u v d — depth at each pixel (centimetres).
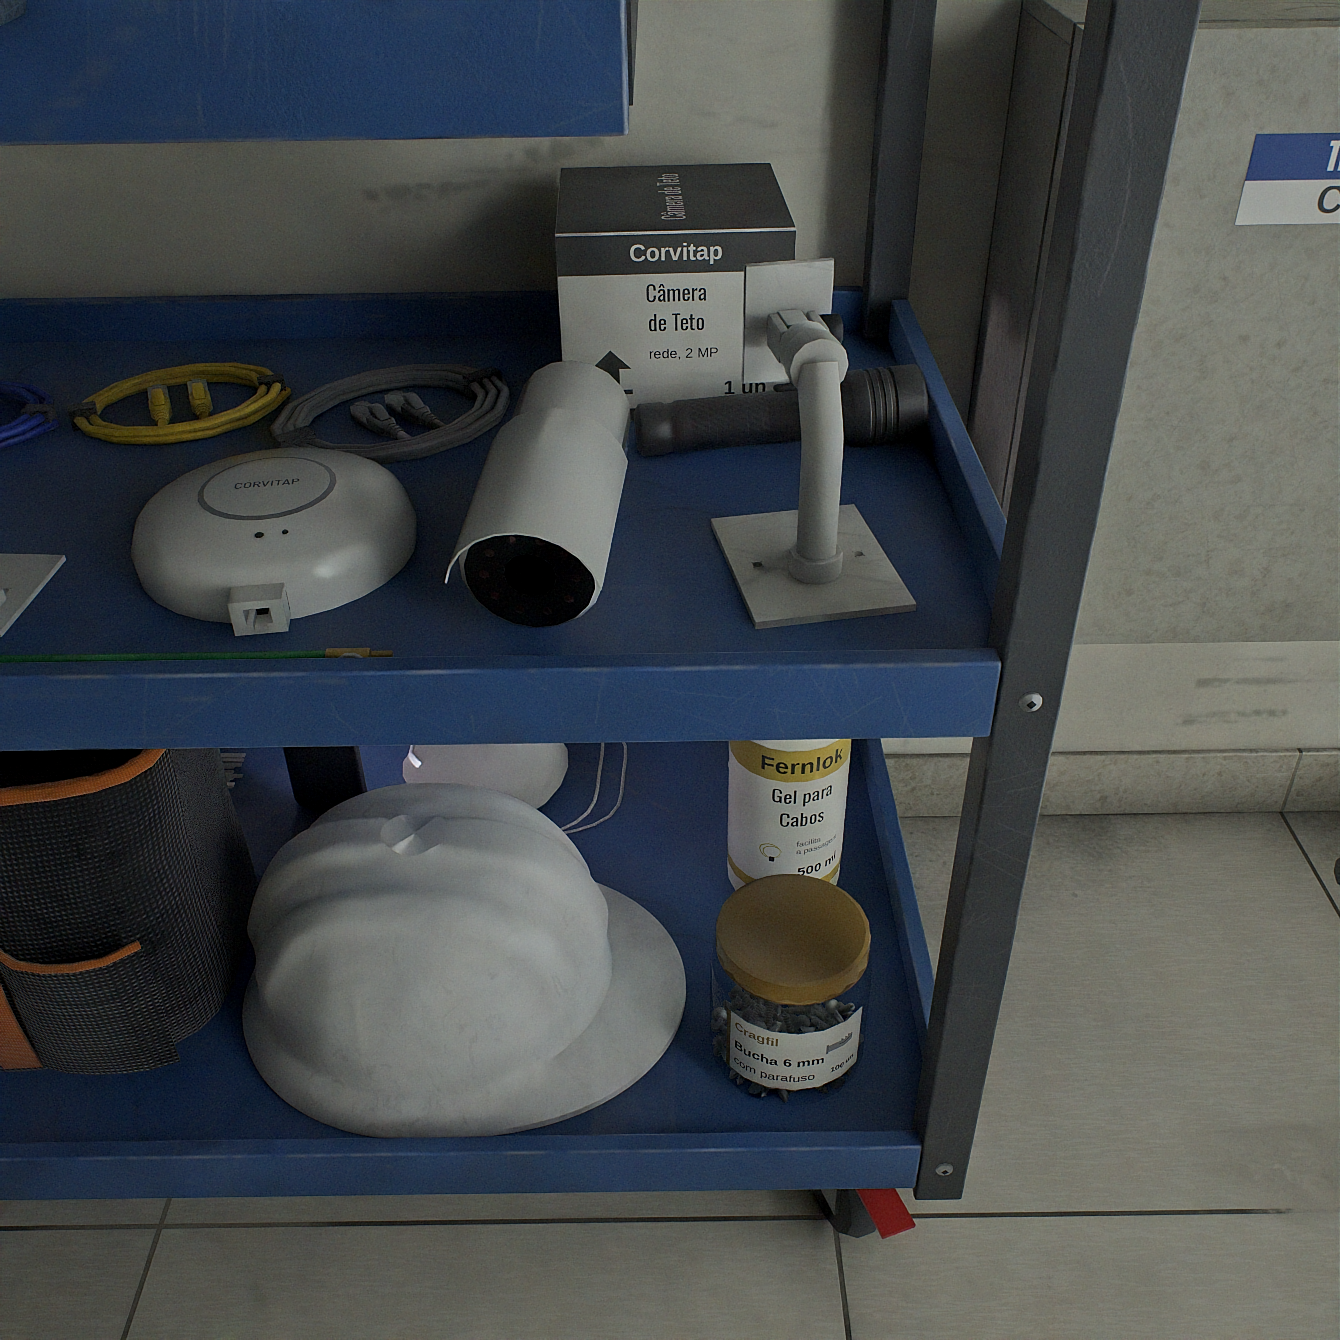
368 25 40.0
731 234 73.9
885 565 65.4
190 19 39.9
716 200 78.3
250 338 91.8
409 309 90.7
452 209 89.3
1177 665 111.6
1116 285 45.2
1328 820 119.3
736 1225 87.9
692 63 84.1
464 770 99.4
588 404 65.3
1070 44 72.6
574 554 56.6
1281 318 79.6
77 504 72.5
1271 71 71.6
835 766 85.5
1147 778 117.7
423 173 87.9
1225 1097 95.5
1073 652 110.7
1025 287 82.2
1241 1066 97.7
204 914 80.6
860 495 72.2
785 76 84.6
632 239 73.9
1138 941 107.8
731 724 56.1
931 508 70.9
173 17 39.9
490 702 55.4
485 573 59.6
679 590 64.5
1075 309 45.7
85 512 71.7
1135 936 108.2
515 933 75.6
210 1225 88.3
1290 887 112.5
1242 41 70.7
